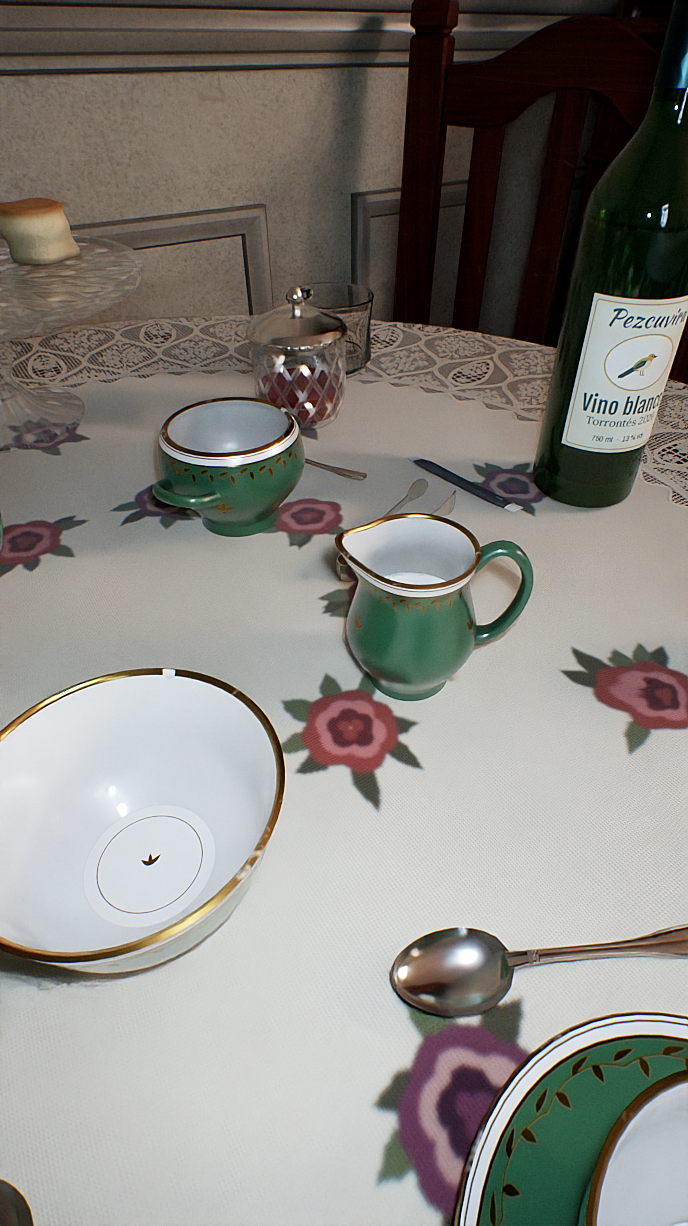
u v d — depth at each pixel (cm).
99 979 24.8
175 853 27.8
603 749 32.8
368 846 28.9
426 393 65.4
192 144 87.8
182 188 90.0
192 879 26.9
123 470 53.8
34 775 27.0
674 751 32.8
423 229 99.6
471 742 33.2
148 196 88.3
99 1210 19.9
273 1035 23.4
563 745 33.0
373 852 28.7
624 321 40.1
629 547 45.8
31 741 26.8
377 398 64.4
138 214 88.8
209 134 88.2
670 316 40.1
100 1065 22.8
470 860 28.4
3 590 42.2
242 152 91.6
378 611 31.3
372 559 33.4
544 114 114.3
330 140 97.2
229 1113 21.7
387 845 28.9
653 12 102.1
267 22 83.5
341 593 42.0
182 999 24.3
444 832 29.4
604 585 42.6
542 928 26.3
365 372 69.4
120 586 42.5
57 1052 23.0
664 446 56.8
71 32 73.8
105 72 78.6
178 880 26.9
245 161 92.5
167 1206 20.0
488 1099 22.0
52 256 56.2
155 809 29.4
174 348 74.8
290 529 47.4
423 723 34.1
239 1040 23.3
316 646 38.3
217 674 36.7
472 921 26.5
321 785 31.2
